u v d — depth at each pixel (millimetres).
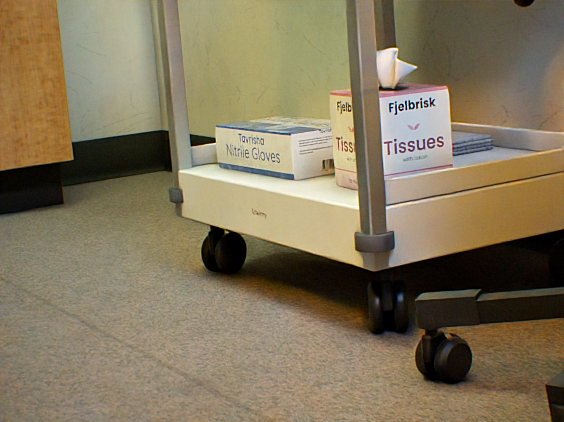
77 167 2975
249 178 1753
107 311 1757
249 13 2606
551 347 1435
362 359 1446
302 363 1449
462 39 2011
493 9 1933
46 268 2069
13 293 1910
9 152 2543
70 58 2939
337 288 1784
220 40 2737
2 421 1330
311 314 1657
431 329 1318
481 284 1742
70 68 2942
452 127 1952
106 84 2992
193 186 1853
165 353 1532
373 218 1453
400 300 1513
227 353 1511
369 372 1397
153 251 2136
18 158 2554
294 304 1715
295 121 1828
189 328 1636
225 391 1371
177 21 1860
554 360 1388
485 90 1981
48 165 2677
